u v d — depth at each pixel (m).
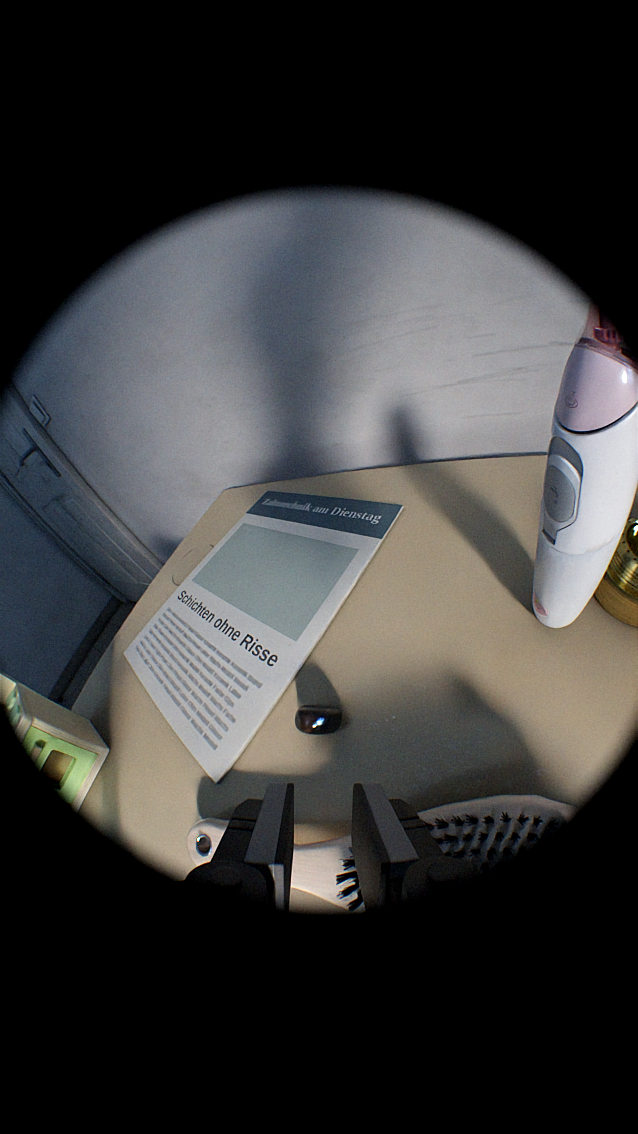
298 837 0.133
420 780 0.136
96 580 1.737
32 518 1.358
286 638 0.233
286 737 0.181
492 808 0.093
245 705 0.204
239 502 0.439
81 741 0.191
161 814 0.161
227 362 0.356
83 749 0.193
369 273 0.230
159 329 0.337
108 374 0.425
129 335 0.354
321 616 0.235
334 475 0.386
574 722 0.121
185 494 0.626
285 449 0.441
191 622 0.289
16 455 0.862
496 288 0.201
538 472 0.254
